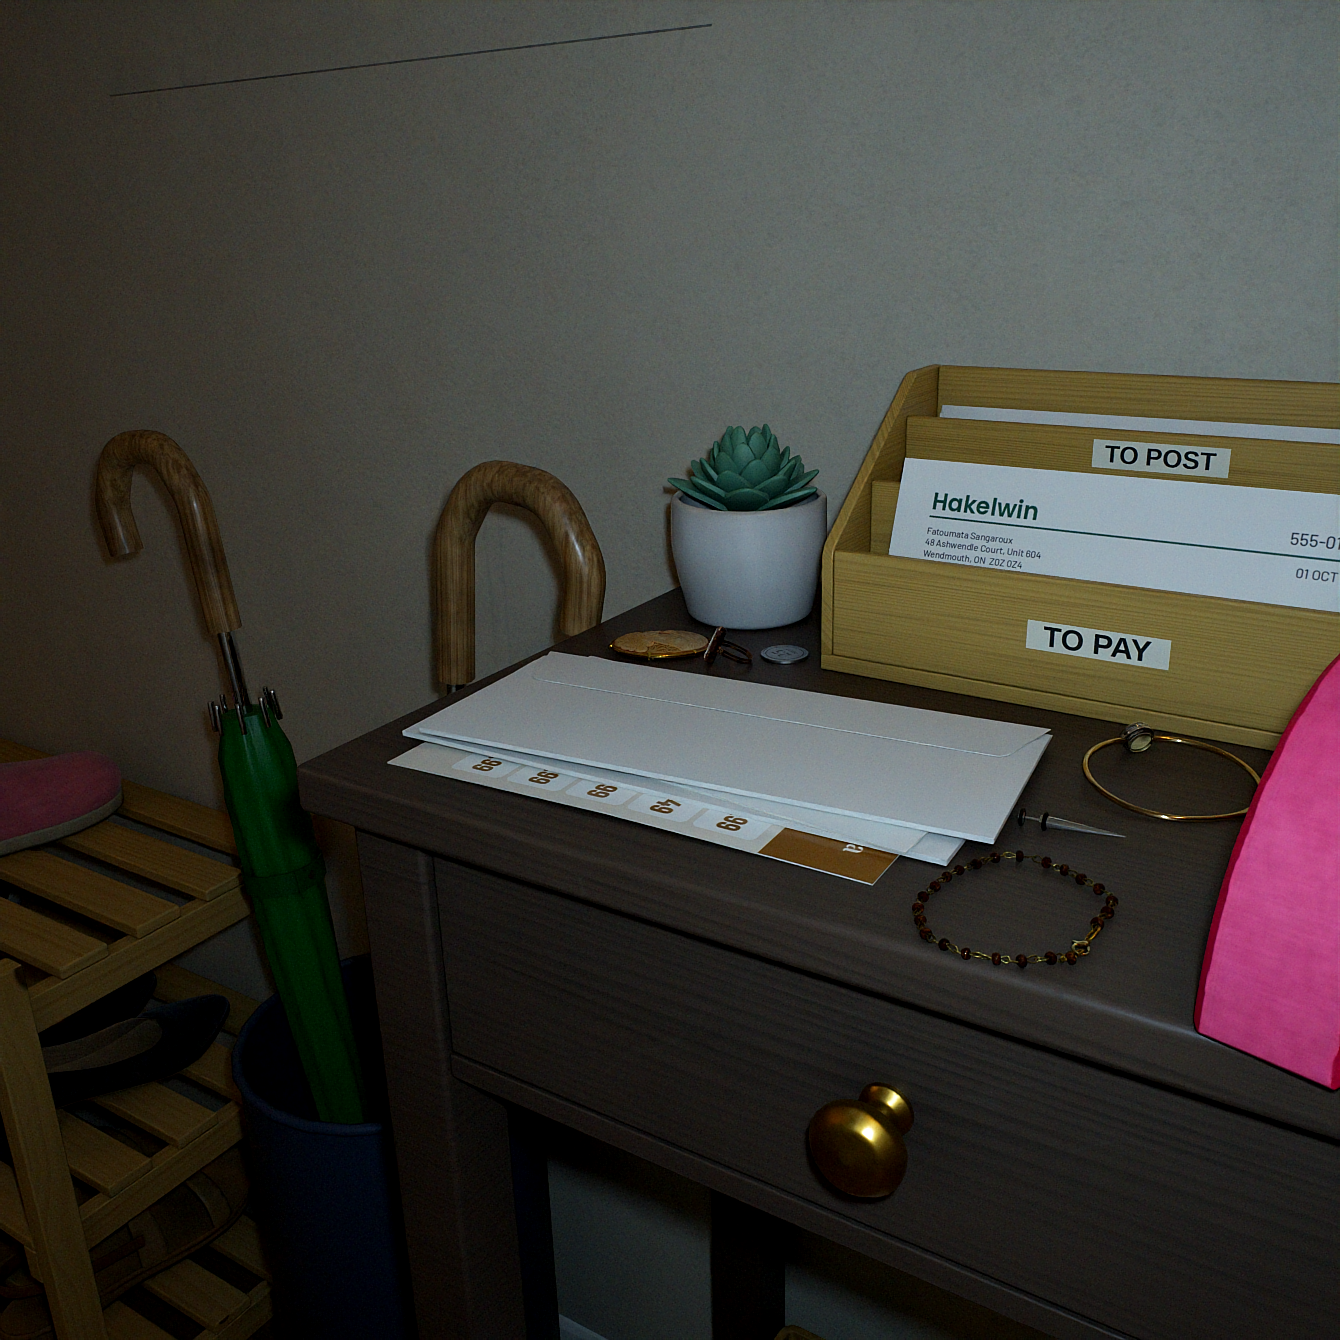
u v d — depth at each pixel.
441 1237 0.620
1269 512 0.539
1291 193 0.596
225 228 0.981
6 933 1.007
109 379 1.114
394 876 0.555
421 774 0.533
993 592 0.574
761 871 0.449
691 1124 0.507
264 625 1.101
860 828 0.467
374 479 0.976
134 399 1.104
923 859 0.451
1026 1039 0.390
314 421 0.992
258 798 0.908
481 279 0.864
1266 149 0.596
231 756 0.907
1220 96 0.599
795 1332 0.916
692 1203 1.028
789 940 0.427
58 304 1.121
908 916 0.419
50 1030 1.171
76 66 1.017
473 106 0.826
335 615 1.047
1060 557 0.583
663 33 0.740
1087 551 0.577
